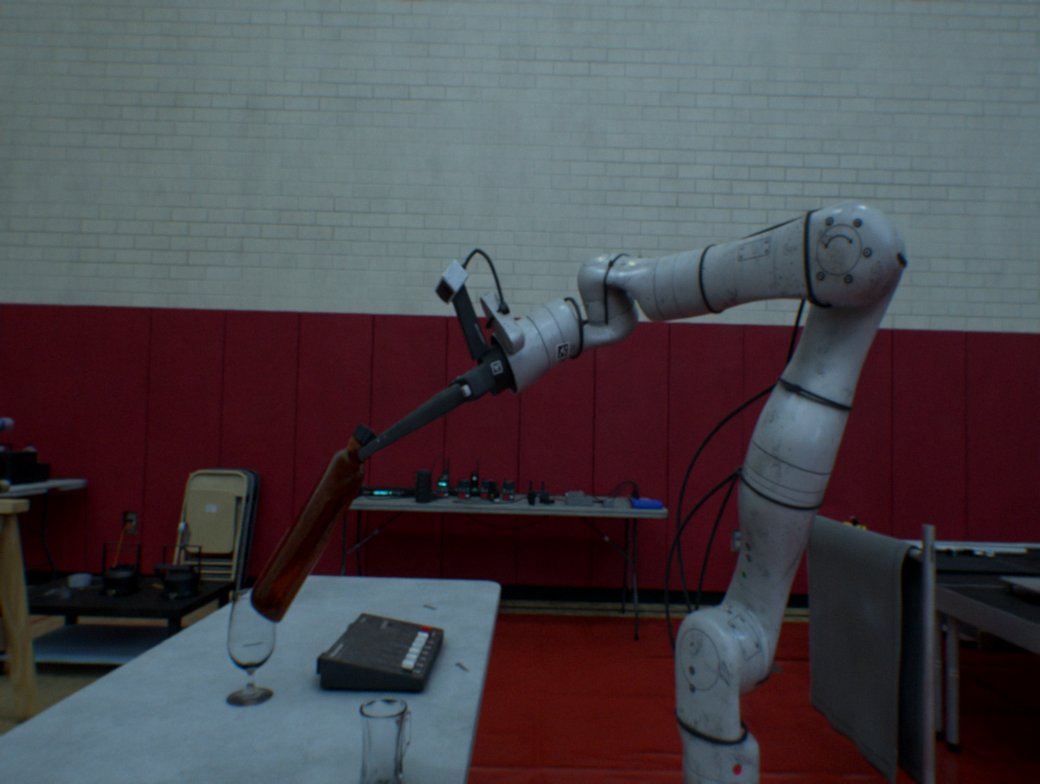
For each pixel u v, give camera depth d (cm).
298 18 536.8
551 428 517.8
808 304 526.2
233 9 537.4
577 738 287.5
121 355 521.8
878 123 531.0
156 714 110.7
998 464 514.9
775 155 530.6
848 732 258.5
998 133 530.2
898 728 239.7
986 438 515.6
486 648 148.4
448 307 527.7
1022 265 526.3
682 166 530.7
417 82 534.4
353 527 516.0
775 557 74.0
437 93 533.9
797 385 70.2
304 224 530.8
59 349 522.2
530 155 531.7
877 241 61.9
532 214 530.0
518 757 269.5
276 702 116.7
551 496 488.8
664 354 519.4
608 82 533.5
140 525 517.0
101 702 114.7
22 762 94.3
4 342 522.7
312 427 518.9
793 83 532.6
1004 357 517.8
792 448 69.3
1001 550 375.6
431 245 529.6
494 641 415.0
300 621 164.5
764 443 71.5
